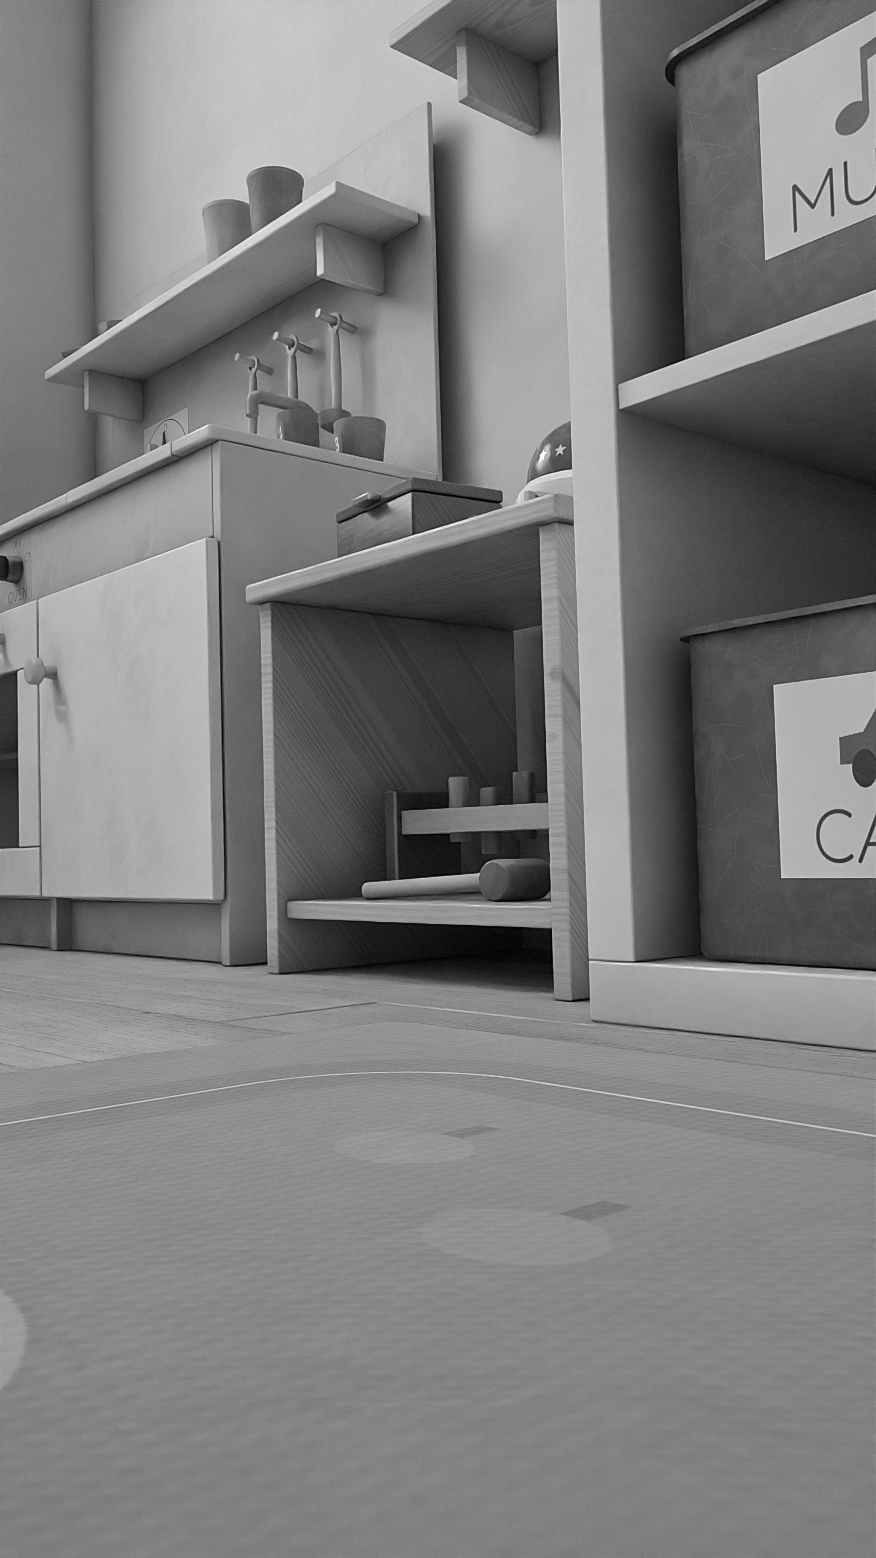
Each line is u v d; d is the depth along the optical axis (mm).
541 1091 563
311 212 1517
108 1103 562
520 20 1375
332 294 1679
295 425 1422
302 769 1234
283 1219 377
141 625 1411
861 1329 281
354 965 1261
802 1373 258
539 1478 219
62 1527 207
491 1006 920
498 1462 225
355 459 1443
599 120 829
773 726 758
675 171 871
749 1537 198
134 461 1436
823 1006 701
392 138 1593
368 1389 256
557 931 943
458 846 1291
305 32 1791
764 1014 729
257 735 1339
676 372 785
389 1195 400
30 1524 208
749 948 769
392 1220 373
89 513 1540
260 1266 335
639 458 829
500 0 1341
